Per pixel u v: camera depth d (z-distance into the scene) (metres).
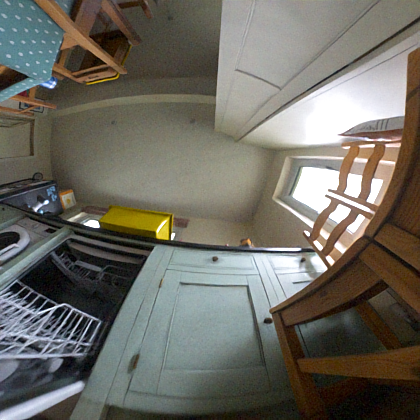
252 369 0.122
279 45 0.113
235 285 0.482
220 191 2.075
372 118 0.225
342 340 0.159
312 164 1.176
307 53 0.109
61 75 0.339
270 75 0.256
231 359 0.161
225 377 0.101
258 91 0.390
